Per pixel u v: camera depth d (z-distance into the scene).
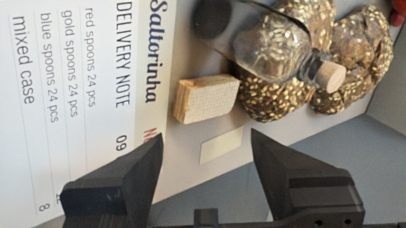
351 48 0.369
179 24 0.253
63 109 0.224
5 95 0.198
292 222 0.163
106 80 0.234
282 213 0.189
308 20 0.291
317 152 0.641
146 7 0.227
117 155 0.270
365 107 0.536
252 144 0.239
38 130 0.220
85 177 0.177
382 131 0.549
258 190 0.770
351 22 0.369
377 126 0.553
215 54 0.289
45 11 0.191
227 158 0.370
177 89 0.279
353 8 0.386
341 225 0.164
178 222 1.033
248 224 0.166
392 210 0.562
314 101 0.413
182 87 0.274
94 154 0.256
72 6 0.198
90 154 0.254
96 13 0.208
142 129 0.273
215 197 0.883
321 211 0.161
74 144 0.241
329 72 0.202
